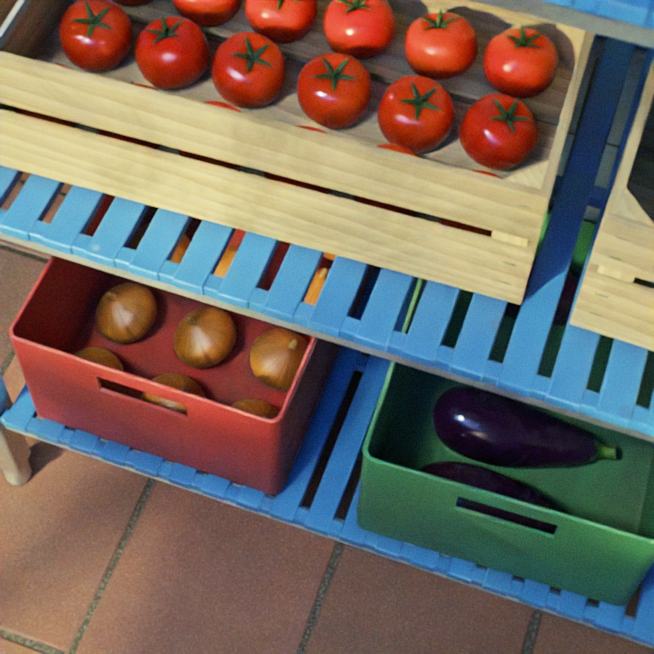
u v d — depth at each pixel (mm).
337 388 1460
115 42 1142
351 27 1150
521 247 994
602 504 1381
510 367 1012
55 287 1371
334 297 1046
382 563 1534
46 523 1553
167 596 1505
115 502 1571
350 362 1480
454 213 976
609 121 1161
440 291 1052
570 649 1481
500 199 947
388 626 1491
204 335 1432
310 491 1585
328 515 1372
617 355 1021
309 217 1038
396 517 1307
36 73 995
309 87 1107
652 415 991
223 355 1440
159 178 1058
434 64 1142
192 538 1547
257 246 1073
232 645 1474
